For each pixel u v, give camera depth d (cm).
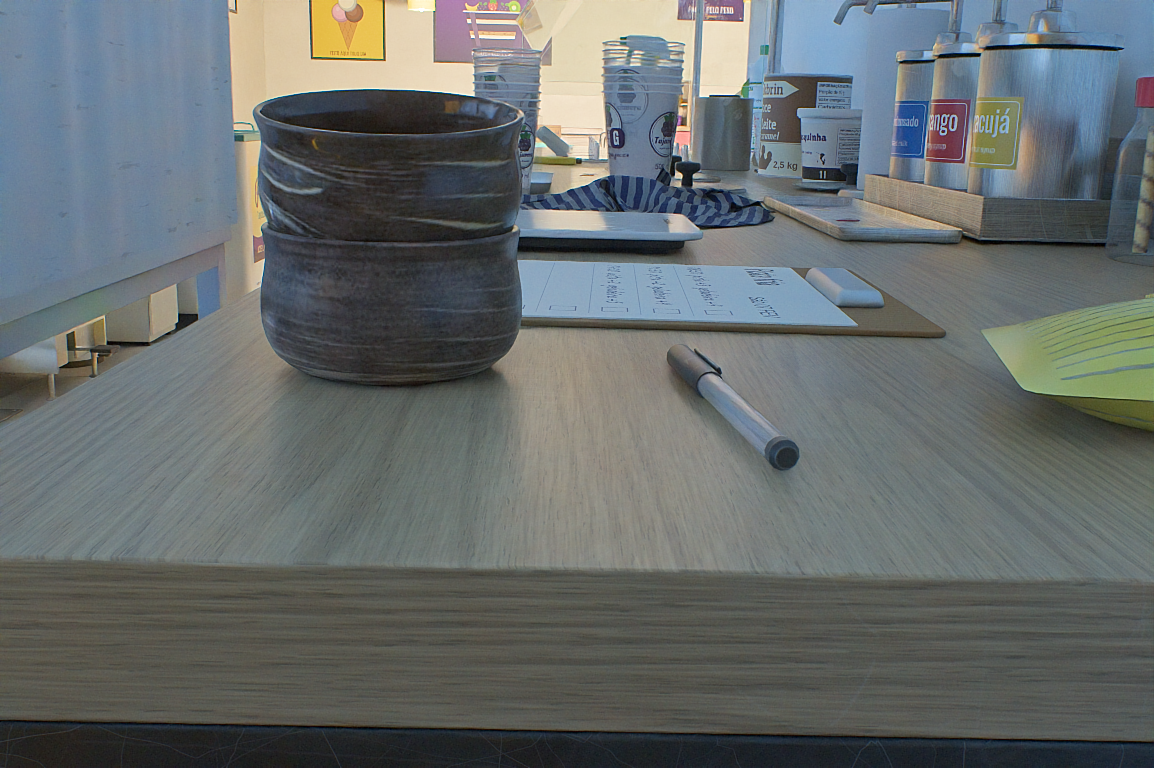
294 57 787.2
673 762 26.0
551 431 35.7
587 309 56.1
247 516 27.6
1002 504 29.9
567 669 25.4
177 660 25.3
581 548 26.1
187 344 47.3
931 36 140.0
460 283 40.0
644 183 117.8
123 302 152.9
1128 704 25.7
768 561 25.6
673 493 30.1
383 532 26.8
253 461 31.9
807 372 45.1
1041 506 29.8
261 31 777.4
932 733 25.9
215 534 26.4
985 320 58.2
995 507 29.6
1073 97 93.8
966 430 37.1
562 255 80.8
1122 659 25.5
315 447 33.4
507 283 41.9
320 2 778.8
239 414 36.7
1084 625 25.3
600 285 64.3
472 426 36.0
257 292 61.1
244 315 54.3
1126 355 36.0
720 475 31.7
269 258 41.1
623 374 43.9
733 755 26.0
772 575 25.0
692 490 30.4
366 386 40.9
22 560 24.8
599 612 25.1
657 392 41.1
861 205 128.7
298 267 39.7
